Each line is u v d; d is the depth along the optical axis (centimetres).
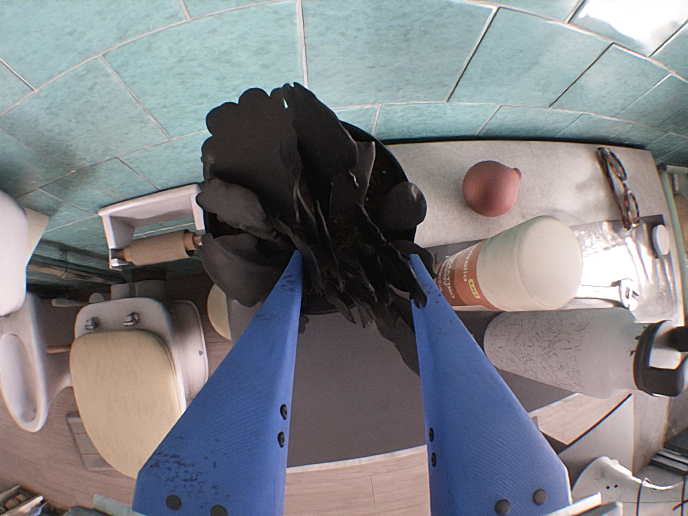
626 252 38.7
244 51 21.2
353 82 27.8
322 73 25.9
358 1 17.8
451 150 39.8
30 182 28.2
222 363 9.5
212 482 6.6
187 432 7.6
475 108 33.9
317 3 17.6
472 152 39.9
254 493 6.5
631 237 39.0
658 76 20.7
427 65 25.8
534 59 23.8
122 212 43.9
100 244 60.8
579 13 16.0
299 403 35.1
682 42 12.8
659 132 35.5
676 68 17.6
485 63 25.2
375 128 37.3
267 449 7.5
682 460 81.7
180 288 117.7
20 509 73.9
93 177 33.5
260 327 10.6
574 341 19.9
